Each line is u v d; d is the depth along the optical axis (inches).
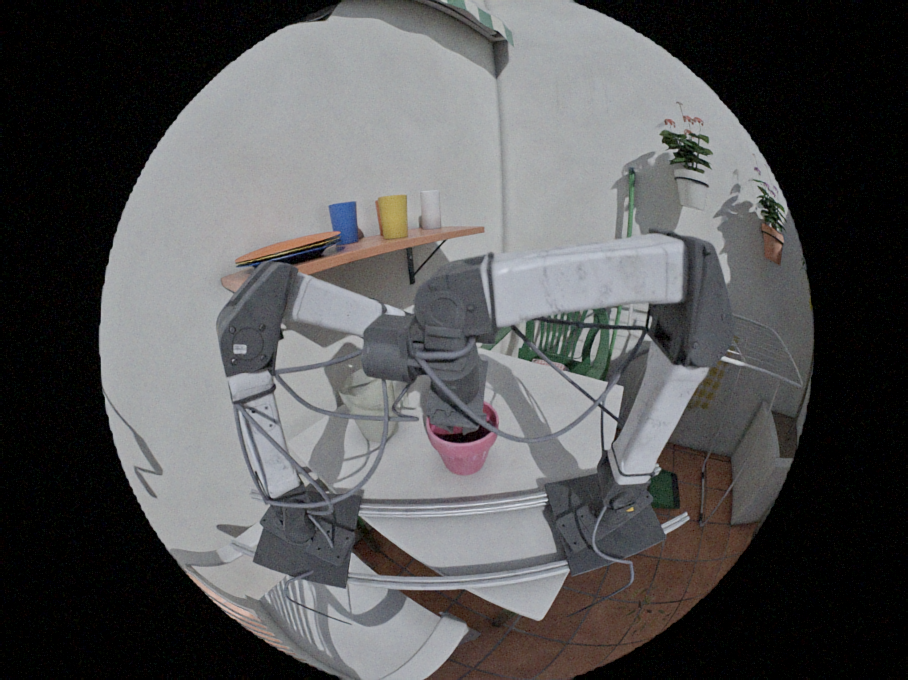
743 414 37.10
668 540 30.57
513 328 13.02
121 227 5.41
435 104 31.33
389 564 34.89
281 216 20.64
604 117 34.87
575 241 49.36
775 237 18.28
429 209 30.56
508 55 36.45
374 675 8.58
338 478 20.79
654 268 7.41
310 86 16.88
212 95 7.99
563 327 58.30
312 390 27.90
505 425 26.25
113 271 6.23
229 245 17.30
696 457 45.24
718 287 6.42
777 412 28.90
